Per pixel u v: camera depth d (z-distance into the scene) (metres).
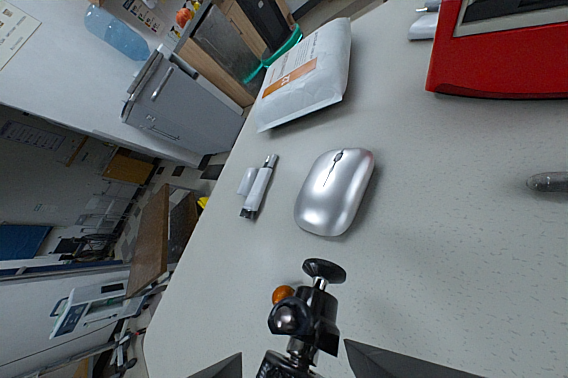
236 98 2.090
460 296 0.084
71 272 1.538
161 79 1.124
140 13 1.509
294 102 0.192
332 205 0.121
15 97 1.145
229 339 0.159
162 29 1.645
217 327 0.173
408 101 0.140
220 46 1.567
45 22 1.171
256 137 0.276
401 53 0.163
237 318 0.162
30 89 1.181
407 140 0.128
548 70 0.078
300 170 0.186
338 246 0.130
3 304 1.280
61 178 3.485
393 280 0.102
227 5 1.572
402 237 0.108
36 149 3.187
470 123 0.109
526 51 0.077
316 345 0.051
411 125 0.131
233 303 0.172
